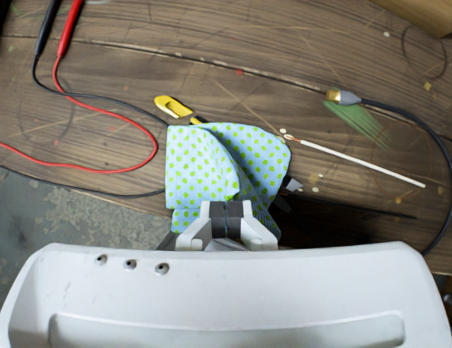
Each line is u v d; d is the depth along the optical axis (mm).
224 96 246
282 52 242
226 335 89
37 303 91
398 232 249
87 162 252
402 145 244
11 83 249
